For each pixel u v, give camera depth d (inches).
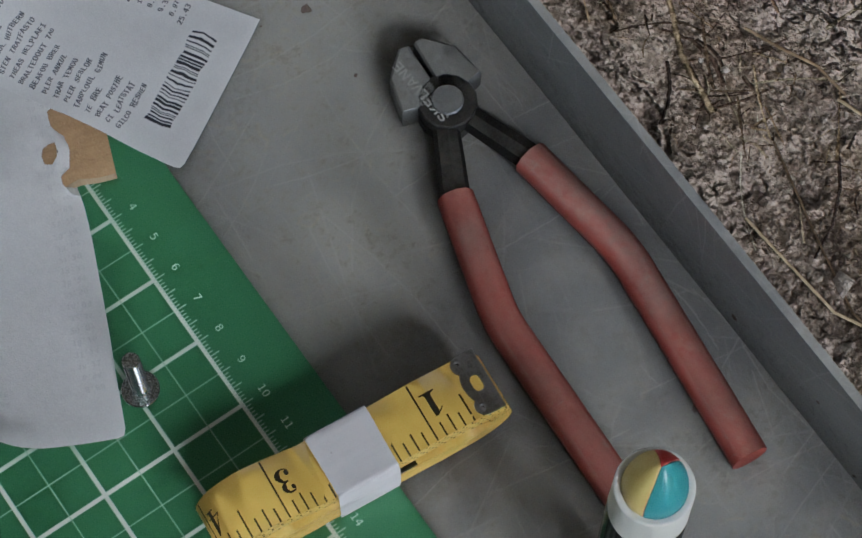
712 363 28.16
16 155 29.31
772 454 28.14
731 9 66.57
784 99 65.49
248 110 29.91
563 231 29.26
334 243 29.22
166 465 28.01
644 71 65.84
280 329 28.65
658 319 28.33
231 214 29.37
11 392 28.32
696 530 27.80
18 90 29.61
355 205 29.41
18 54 29.79
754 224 64.07
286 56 30.20
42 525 27.74
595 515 27.88
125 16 30.32
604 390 28.47
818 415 27.80
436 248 29.18
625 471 22.65
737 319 28.40
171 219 29.21
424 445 27.18
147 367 28.48
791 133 65.09
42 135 29.46
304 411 28.26
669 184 27.77
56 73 29.75
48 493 27.89
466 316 28.84
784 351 27.58
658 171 27.85
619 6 66.62
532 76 29.98
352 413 27.32
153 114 29.78
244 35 30.28
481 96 29.97
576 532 27.80
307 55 30.20
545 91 29.86
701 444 28.20
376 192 29.47
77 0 30.20
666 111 65.37
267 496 26.77
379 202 29.42
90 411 28.24
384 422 27.31
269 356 28.52
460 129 29.44
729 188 64.47
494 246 29.19
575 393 28.11
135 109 29.75
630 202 29.40
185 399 28.32
